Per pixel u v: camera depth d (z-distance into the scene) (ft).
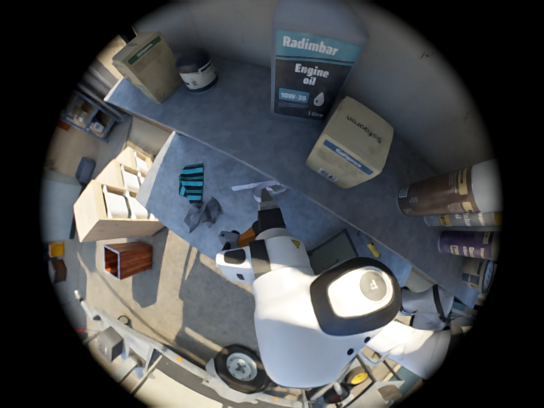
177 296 4.643
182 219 2.085
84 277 4.550
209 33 0.634
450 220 0.544
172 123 0.799
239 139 0.785
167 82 0.717
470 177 0.290
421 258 0.730
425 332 0.384
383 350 0.442
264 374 3.447
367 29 0.327
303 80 0.486
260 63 0.823
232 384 2.644
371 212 0.755
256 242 0.618
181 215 2.090
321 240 2.070
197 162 2.159
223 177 2.139
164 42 0.470
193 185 2.086
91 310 2.916
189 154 2.172
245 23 0.520
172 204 2.104
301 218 2.094
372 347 0.484
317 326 0.368
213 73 0.730
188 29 0.603
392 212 0.755
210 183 2.131
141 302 4.570
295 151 0.780
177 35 0.664
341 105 0.477
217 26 0.567
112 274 3.124
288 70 0.447
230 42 0.693
